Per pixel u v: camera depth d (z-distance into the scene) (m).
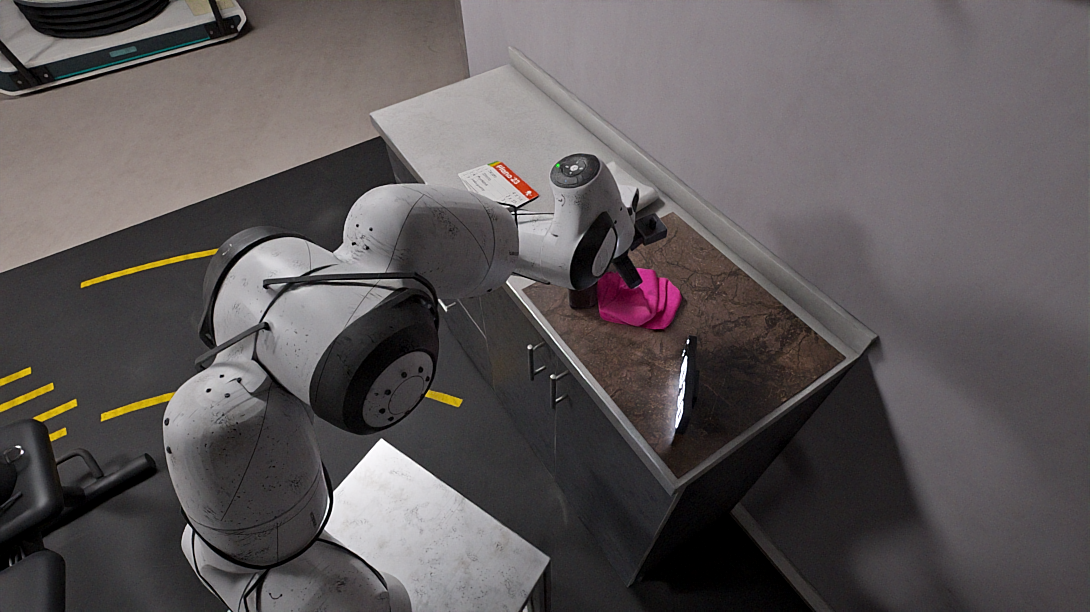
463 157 1.348
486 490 1.757
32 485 1.334
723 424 0.911
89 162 2.794
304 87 3.189
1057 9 0.586
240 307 0.428
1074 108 0.609
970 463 0.920
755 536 1.646
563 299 1.075
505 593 0.896
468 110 1.467
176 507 1.741
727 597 1.565
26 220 2.545
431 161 1.340
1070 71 0.599
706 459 0.878
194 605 1.575
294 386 0.413
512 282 1.105
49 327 2.172
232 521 0.440
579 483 1.424
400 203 0.452
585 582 1.592
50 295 2.269
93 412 1.946
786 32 0.849
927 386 0.922
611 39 1.200
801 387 0.951
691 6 0.979
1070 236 0.664
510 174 1.299
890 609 1.278
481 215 0.514
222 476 0.411
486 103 1.486
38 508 1.304
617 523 1.289
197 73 3.290
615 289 1.076
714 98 1.028
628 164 1.323
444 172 1.315
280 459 0.434
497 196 1.254
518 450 1.836
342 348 0.390
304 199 2.603
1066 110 0.615
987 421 0.860
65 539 1.691
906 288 0.872
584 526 1.686
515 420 1.761
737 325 1.031
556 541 1.661
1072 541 0.836
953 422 0.912
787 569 1.573
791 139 0.927
